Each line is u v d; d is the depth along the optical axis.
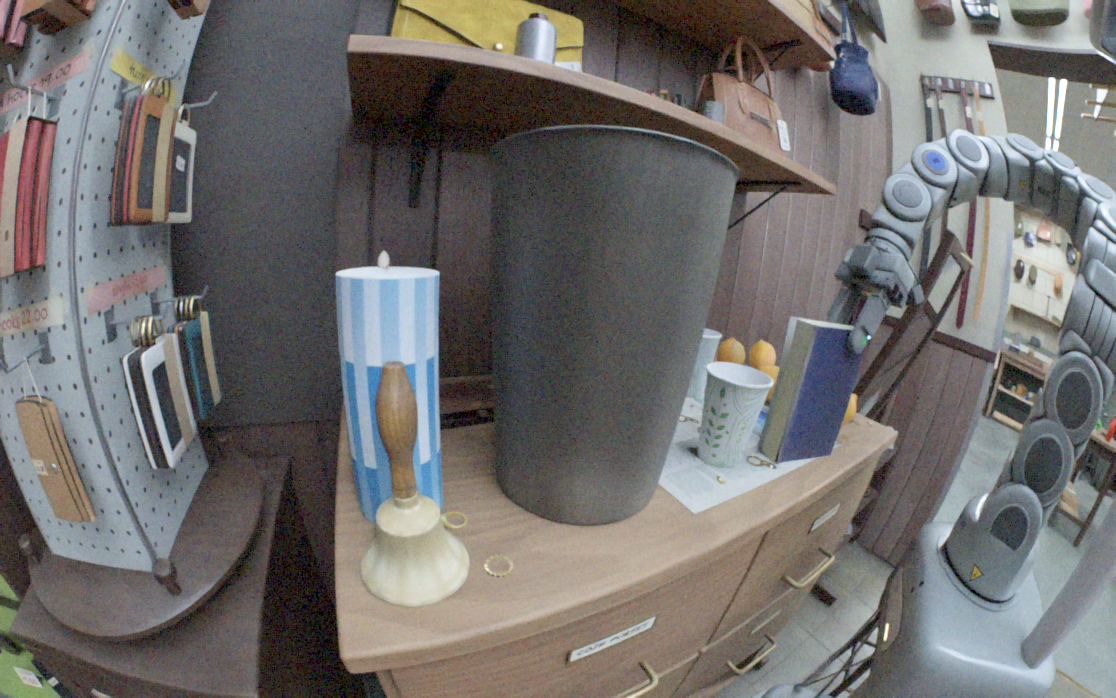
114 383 0.215
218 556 0.284
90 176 0.143
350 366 0.254
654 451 0.303
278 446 0.548
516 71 0.322
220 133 0.372
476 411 0.478
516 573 0.265
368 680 0.789
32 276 0.115
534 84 0.352
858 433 0.519
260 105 0.385
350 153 0.469
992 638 0.134
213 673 0.196
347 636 0.191
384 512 0.237
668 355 0.256
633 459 0.292
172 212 0.268
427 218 0.547
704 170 0.202
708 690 0.743
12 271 0.076
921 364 1.127
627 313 0.232
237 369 0.485
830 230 0.990
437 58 0.290
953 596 0.223
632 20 0.555
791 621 1.019
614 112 0.419
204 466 0.399
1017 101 0.765
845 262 0.422
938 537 0.324
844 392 0.417
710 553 0.299
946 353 1.020
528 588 0.252
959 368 0.966
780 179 0.595
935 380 1.069
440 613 0.222
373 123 0.468
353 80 0.323
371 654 0.184
